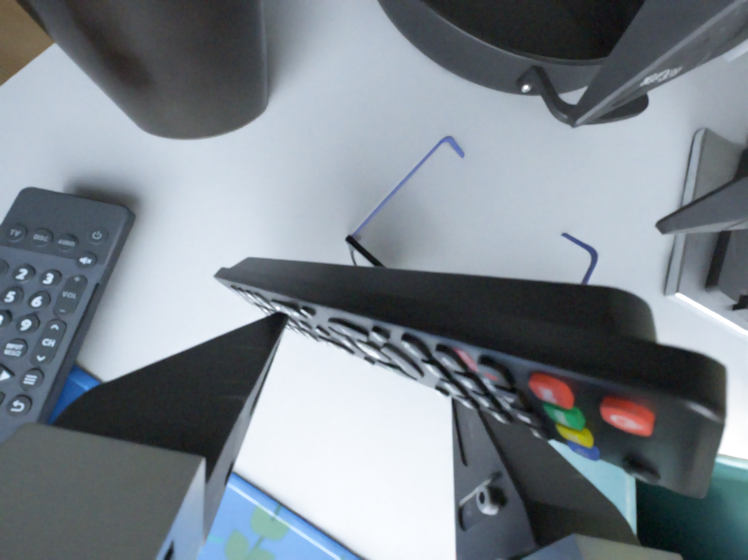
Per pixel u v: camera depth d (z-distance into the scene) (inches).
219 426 2.27
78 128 8.34
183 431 2.15
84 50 5.98
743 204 2.99
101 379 6.98
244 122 9.00
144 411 2.19
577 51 12.21
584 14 12.88
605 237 10.46
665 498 7.02
